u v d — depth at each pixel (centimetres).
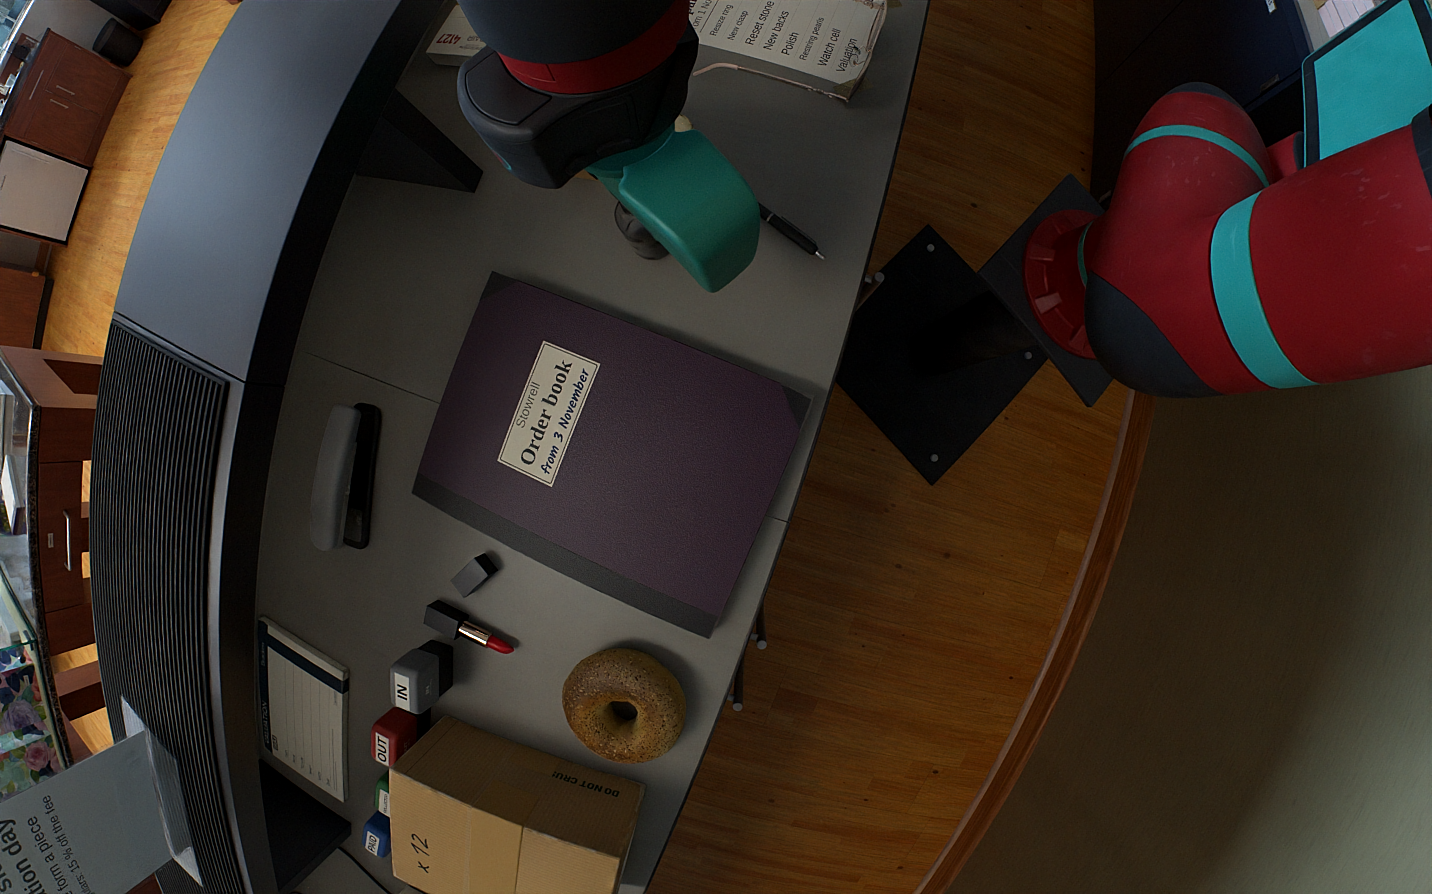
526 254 45.9
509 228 46.0
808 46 43.9
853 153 43.6
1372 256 9.0
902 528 126.7
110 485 25.6
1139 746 78.1
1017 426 124.4
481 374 43.6
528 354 43.3
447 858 35.1
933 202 126.4
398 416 46.8
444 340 46.5
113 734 26.5
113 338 25.7
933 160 126.4
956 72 125.6
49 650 53.2
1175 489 96.4
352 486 46.4
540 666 45.5
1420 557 29.1
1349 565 43.6
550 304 43.2
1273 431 68.8
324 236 27.5
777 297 44.1
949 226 126.0
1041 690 119.9
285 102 24.8
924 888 122.3
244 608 27.3
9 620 49.2
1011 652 123.7
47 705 49.5
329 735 46.5
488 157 46.4
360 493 46.4
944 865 120.3
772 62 44.1
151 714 25.6
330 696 46.4
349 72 24.3
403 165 41.7
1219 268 18.4
